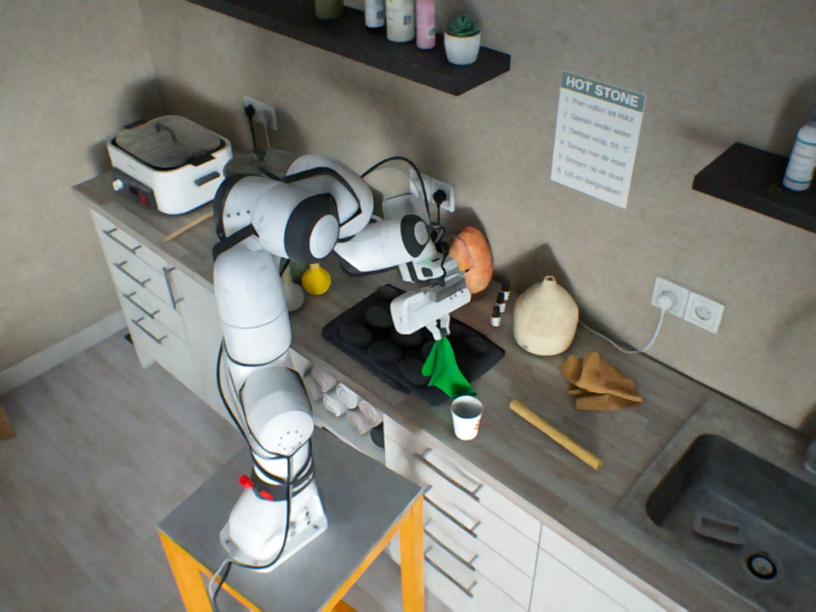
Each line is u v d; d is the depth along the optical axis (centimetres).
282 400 125.9
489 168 202.1
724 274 167.6
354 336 195.1
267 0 215.9
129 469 282.0
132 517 265.4
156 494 272.9
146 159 245.4
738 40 142.1
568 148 180.6
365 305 210.1
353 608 237.1
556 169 186.1
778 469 165.4
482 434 174.1
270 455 136.4
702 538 170.9
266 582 142.1
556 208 192.4
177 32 279.8
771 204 133.6
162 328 282.1
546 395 183.3
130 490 274.5
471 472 169.6
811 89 137.2
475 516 185.7
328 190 122.2
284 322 122.8
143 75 303.1
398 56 180.3
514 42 177.5
